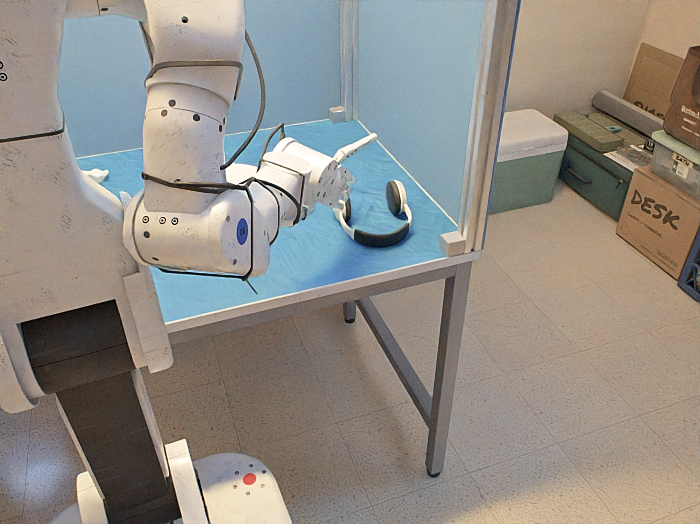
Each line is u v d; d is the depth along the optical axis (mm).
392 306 2366
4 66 616
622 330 2246
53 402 1991
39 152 665
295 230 1342
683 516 1651
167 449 1106
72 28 1460
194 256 655
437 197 1421
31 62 624
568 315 2315
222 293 1167
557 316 2311
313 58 1711
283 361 2132
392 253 1269
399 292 2435
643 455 1808
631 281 2480
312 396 2002
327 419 1926
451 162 1318
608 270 2540
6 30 603
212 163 644
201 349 2183
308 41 1679
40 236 705
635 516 1652
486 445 1841
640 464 1784
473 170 1155
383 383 2046
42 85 637
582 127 2946
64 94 1537
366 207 1418
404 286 1271
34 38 615
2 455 1827
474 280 2493
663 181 2467
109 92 1572
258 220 714
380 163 1597
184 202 643
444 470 1773
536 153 2773
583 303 2371
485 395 2000
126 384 857
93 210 717
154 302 783
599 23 2987
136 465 973
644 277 2500
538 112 2960
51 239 711
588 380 2049
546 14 2857
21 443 1861
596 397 1989
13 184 669
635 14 3030
